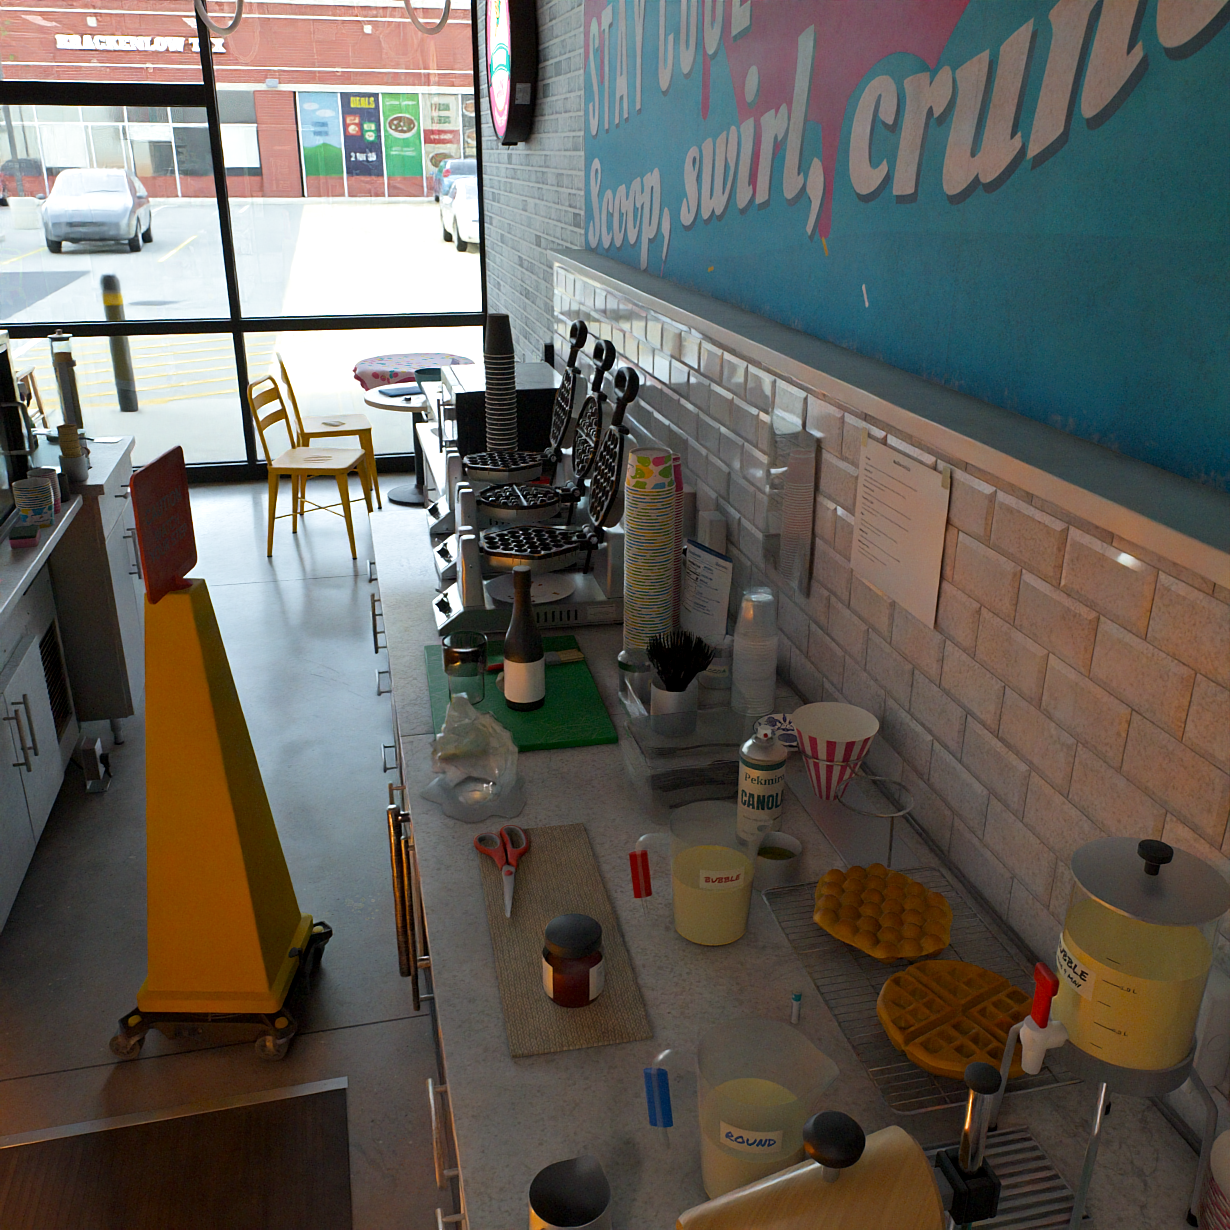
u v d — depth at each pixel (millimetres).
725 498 2477
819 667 2043
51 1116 2381
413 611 2521
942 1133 1190
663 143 3106
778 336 2238
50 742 3237
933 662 1635
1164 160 1270
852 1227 829
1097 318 1403
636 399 3151
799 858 1566
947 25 1678
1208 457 1242
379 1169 2262
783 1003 1370
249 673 4390
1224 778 1098
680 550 2383
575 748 1949
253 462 6899
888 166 1888
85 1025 2628
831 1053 1294
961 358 1716
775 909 1539
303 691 4247
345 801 3535
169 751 2354
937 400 1672
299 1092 2440
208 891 2443
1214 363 1222
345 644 4651
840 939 1421
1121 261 1352
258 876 2498
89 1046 2567
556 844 1672
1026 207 1526
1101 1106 1020
